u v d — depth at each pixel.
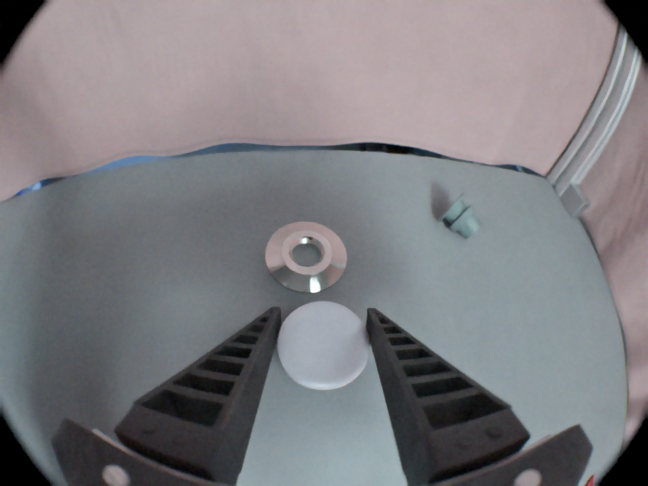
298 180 0.202
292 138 0.220
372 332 0.113
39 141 0.124
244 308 0.140
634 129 0.111
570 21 0.084
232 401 0.055
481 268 0.178
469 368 0.132
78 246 0.138
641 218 0.130
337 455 0.099
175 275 0.143
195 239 0.160
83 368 0.093
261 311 0.140
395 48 0.164
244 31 0.135
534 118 0.217
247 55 0.152
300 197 0.192
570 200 0.253
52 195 0.159
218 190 0.186
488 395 0.051
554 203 0.261
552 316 0.159
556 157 0.266
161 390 0.053
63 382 0.080
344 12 0.130
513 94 0.183
